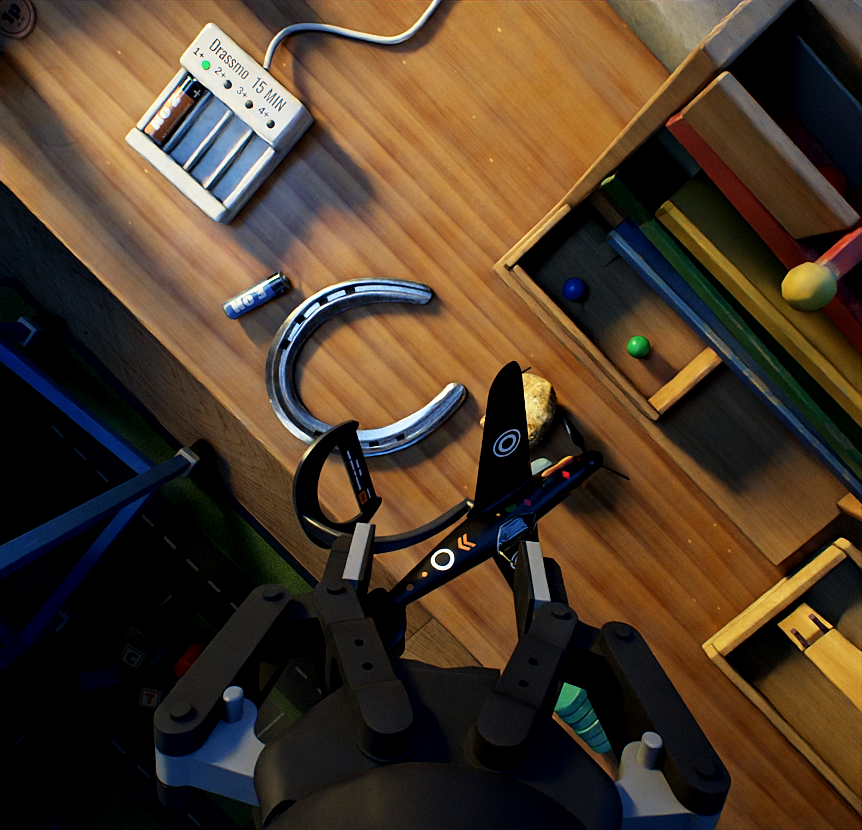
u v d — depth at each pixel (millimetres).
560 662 193
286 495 1339
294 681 1383
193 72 471
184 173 487
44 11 501
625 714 192
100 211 517
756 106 189
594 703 212
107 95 506
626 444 518
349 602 210
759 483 505
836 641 457
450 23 487
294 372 525
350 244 510
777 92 229
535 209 500
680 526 524
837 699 529
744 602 529
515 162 497
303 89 498
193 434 1334
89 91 507
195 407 1327
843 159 228
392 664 191
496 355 515
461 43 488
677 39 489
